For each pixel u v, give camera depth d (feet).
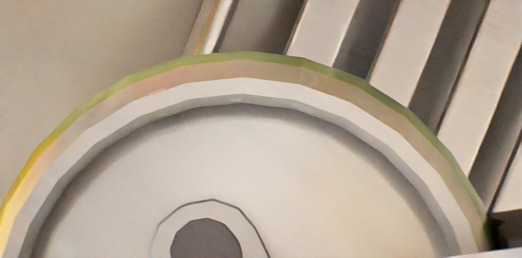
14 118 0.995
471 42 0.991
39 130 1.000
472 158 0.996
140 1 1.002
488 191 1.063
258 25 1.008
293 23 1.013
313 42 0.961
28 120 0.997
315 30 0.960
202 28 0.949
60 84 0.998
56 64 0.996
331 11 0.960
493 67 0.990
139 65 1.008
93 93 1.004
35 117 0.998
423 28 0.975
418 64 0.978
